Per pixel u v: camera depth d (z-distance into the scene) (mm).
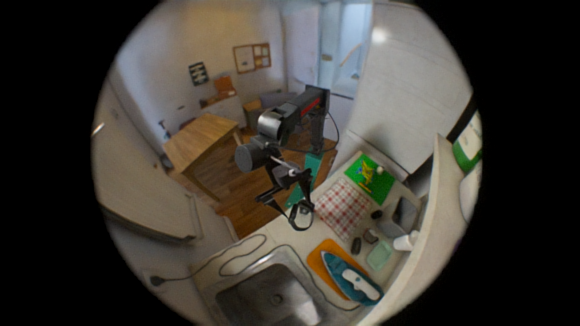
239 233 1157
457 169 128
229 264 348
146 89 1017
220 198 1454
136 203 208
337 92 1503
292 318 249
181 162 928
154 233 229
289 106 294
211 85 1734
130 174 227
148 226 212
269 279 428
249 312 276
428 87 285
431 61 215
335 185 588
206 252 504
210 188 1554
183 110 1652
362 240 394
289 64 2244
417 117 392
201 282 268
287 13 1508
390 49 342
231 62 1688
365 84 562
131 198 194
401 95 420
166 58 989
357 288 210
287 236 441
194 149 1044
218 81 1671
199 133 1231
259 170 1769
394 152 585
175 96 1427
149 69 893
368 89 563
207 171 1765
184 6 624
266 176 1695
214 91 1834
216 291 253
